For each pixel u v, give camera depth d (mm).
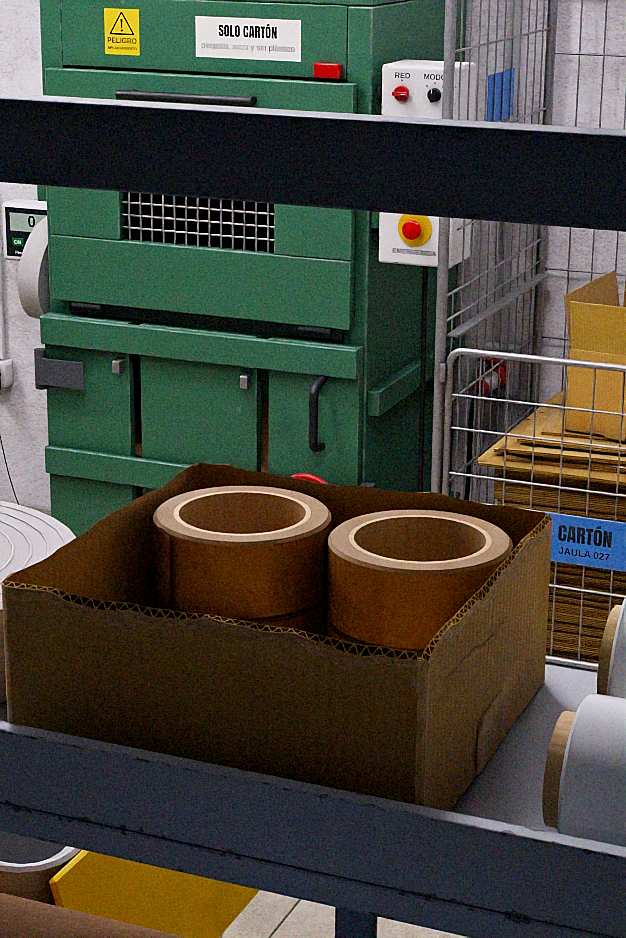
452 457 4988
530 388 4799
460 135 782
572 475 4035
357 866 888
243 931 3456
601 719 888
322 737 917
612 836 876
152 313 4441
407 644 1019
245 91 4151
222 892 1478
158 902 1390
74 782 940
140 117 837
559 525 4020
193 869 926
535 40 4405
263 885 912
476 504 1100
